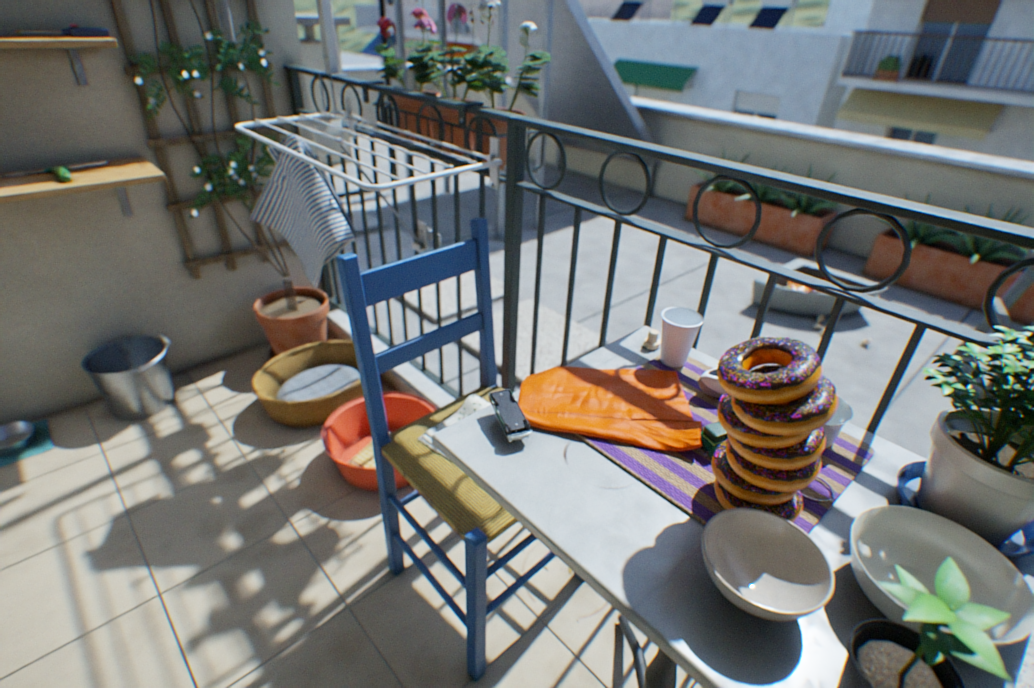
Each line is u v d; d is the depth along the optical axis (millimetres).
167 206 1859
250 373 2147
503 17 2827
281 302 2209
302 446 1809
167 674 1191
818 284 848
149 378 1845
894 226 752
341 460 1589
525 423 790
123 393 1819
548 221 3795
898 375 809
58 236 1717
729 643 554
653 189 4376
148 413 1900
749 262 914
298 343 2124
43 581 1367
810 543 594
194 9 1682
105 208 1769
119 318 1925
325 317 2183
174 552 1451
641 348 1031
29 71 1525
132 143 1747
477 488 1082
